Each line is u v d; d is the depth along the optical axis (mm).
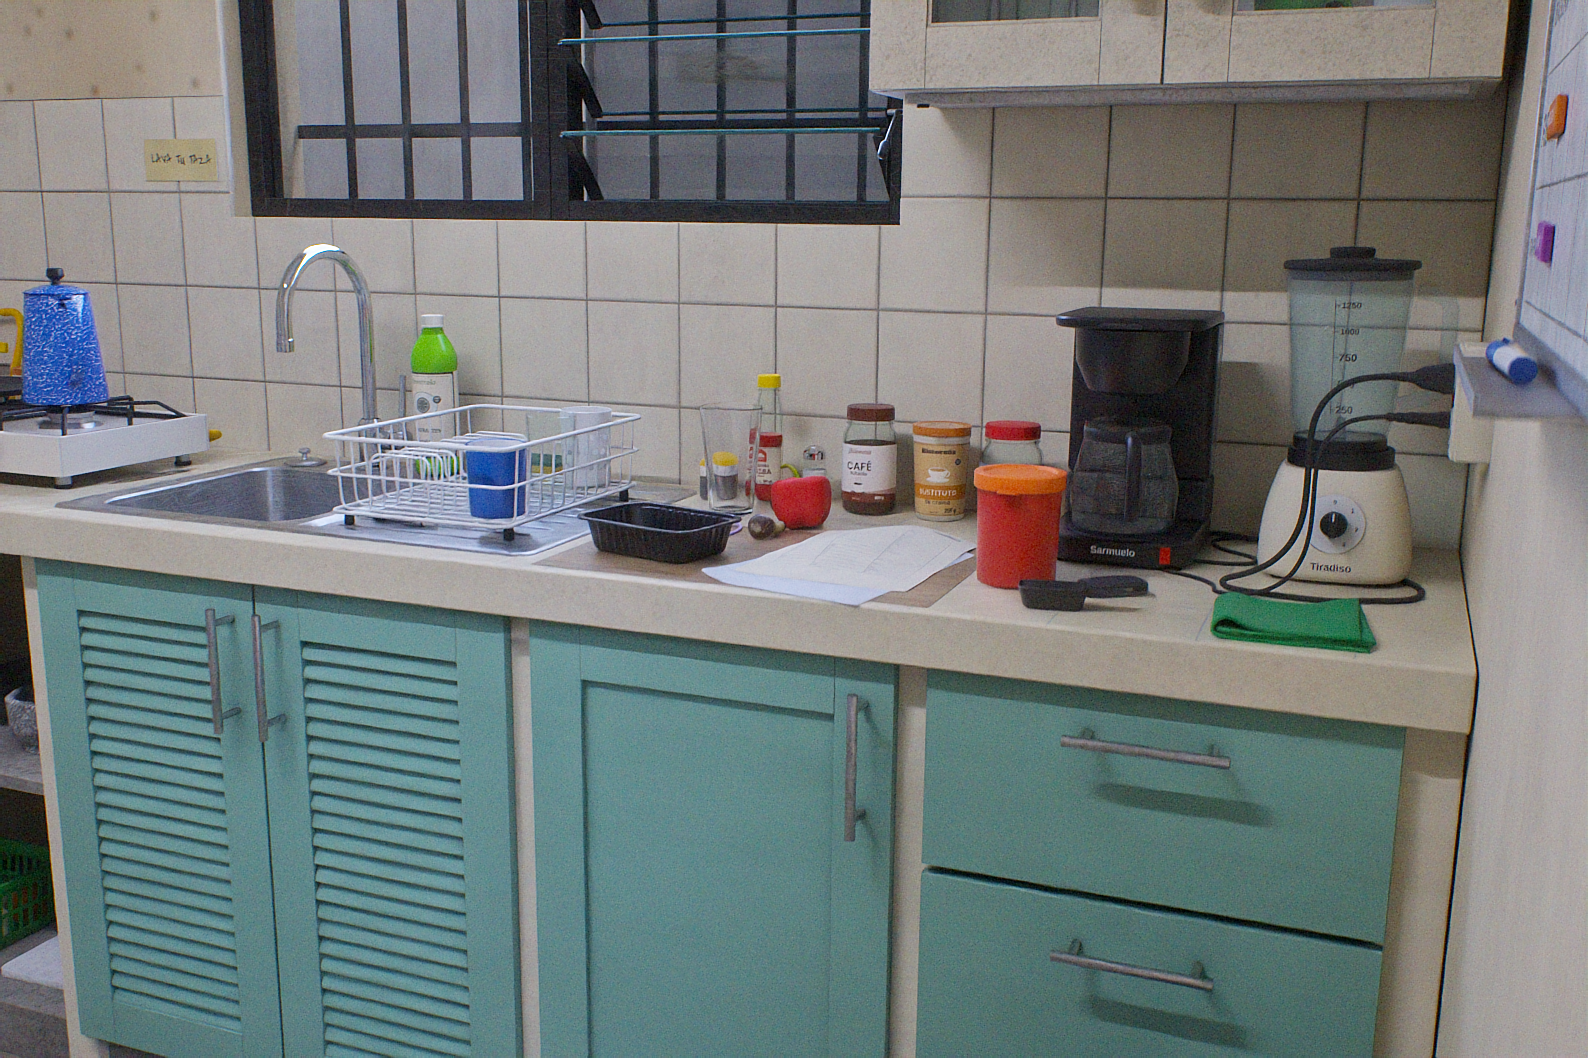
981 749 1617
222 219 2564
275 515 2443
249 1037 2111
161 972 2161
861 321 2174
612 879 1839
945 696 1621
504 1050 1943
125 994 2199
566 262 2334
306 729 1969
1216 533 1969
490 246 2380
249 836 2039
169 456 2396
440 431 2346
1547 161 1061
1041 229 2053
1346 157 1894
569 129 2351
